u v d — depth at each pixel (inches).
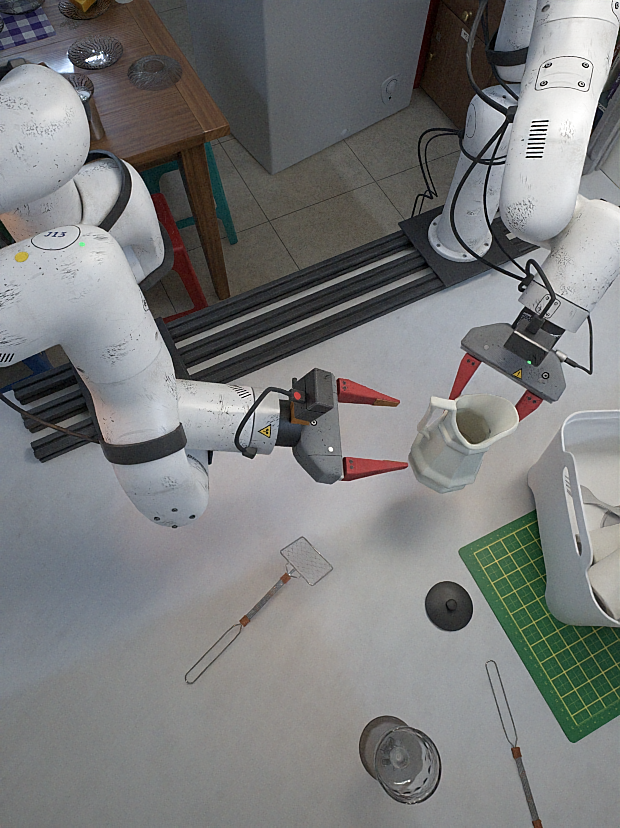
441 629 33.54
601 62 22.18
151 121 56.53
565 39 22.10
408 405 39.82
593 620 29.45
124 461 21.50
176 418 21.86
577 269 23.86
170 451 21.65
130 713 31.38
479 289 44.25
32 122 16.72
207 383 24.04
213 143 97.19
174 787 29.95
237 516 36.22
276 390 22.01
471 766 30.59
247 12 73.70
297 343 40.44
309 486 37.16
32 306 16.81
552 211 22.18
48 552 35.05
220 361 41.07
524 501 36.98
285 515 36.30
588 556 27.92
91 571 34.60
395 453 38.26
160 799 29.71
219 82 91.10
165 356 21.32
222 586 34.36
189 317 41.23
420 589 34.49
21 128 16.63
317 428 25.09
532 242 25.74
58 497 36.55
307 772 30.34
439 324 42.78
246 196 92.10
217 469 37.55
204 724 31.22
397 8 83.22
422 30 89.69
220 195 79.51
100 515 36.09
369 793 29.99
